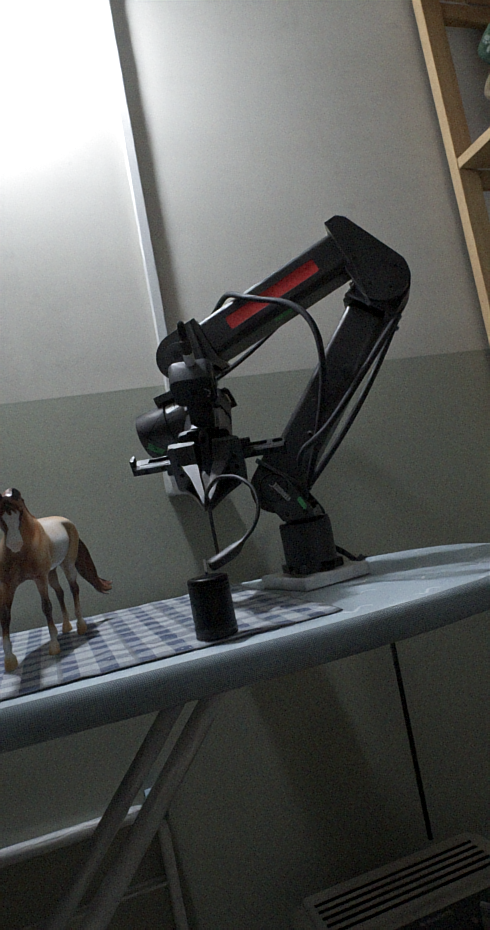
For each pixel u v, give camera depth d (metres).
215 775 0.789
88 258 0.822
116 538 0.789
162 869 0.755
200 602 0.459
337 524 0.884
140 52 0.883
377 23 1.020
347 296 0.639
